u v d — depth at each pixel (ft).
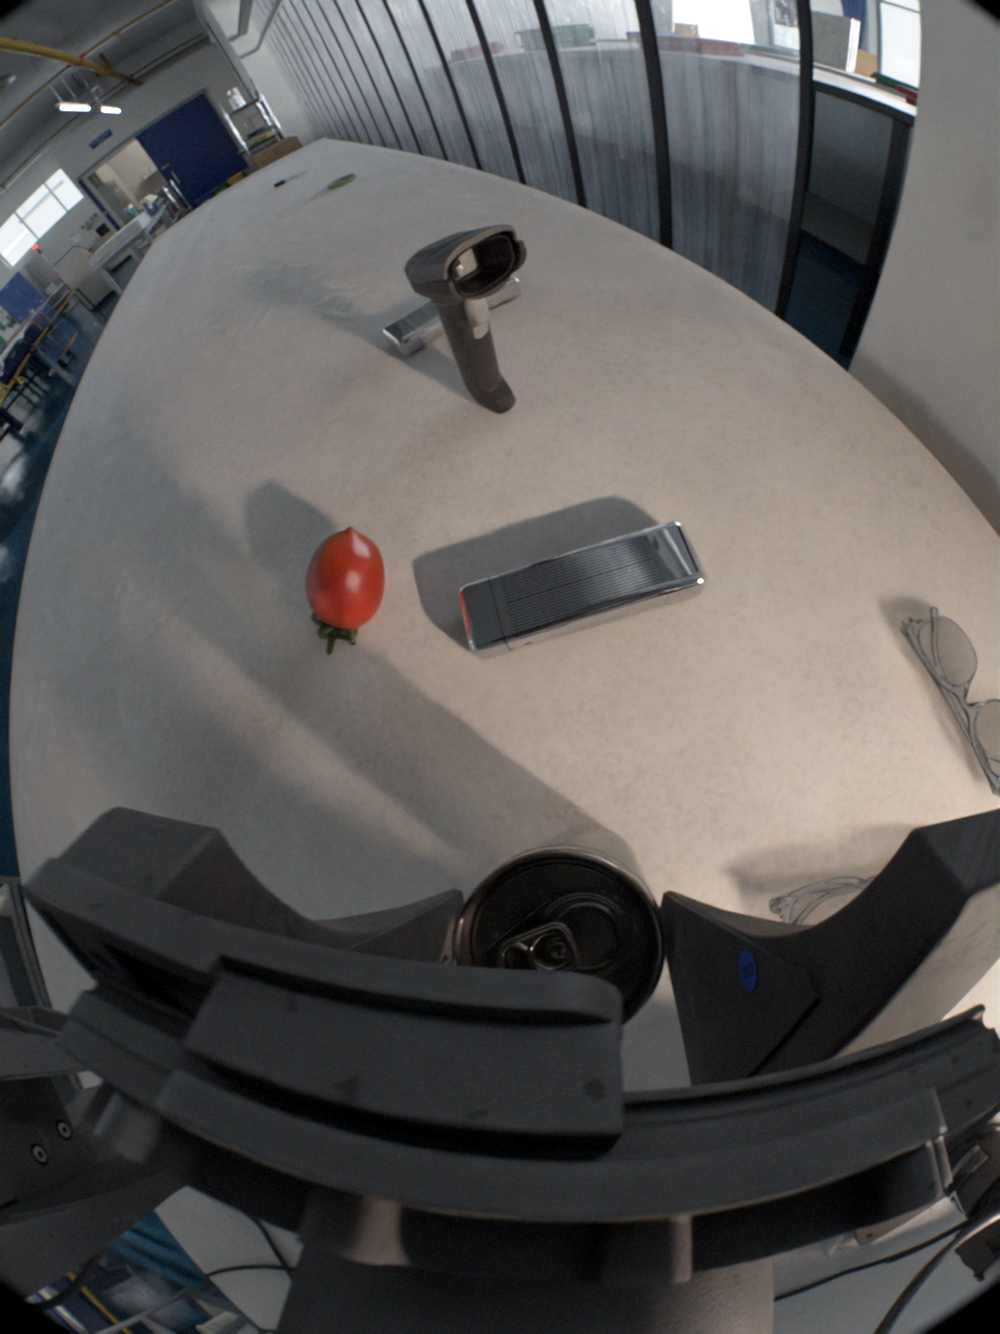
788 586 0.945
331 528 1.288
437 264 0.749
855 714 0.828
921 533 0.890
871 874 0.714
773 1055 0.166
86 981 1.008
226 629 1.267
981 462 0.921
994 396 0.752
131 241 7.252
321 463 1.394
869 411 1.023
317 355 1.643
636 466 1.128
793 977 0.164
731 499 1.040
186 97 9.476
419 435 1.326
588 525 1.099
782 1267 0.327
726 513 1.034
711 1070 0.231
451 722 1.022
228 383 1.775
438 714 1.035
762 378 1.134
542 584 0.985
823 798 0.791
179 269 3.188
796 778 0.818
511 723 0.991
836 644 0.879
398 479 1.284
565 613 0.953
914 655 0.820
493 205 1.889
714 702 0.907
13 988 3.068
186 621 1.324
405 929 0.294
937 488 0.909
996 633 0.766
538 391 1.282
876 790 0.768
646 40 1.172
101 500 1.795
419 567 1.168
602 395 1.234
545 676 1.007
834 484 0.990
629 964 0.376
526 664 1.025
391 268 1.800
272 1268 0.513
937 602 0.836
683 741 0.898
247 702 1.167
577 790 0.917
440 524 1.196
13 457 10.509
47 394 11.761
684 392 1.170
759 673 0.903
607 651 0.993
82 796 1.238
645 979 0.371
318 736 1.085
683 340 1.247
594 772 0.920
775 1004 0.174
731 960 0.238
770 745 0.852
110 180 12.446
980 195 0.369
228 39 5.154
